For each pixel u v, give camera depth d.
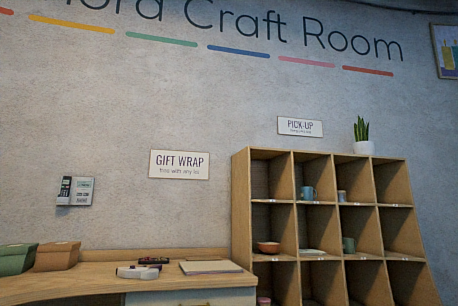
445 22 2.861
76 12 1.972
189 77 2.060
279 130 2.126
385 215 2.017
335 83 2.375
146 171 1.819
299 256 1.594
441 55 2.737
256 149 1.672
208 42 2.173
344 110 2.328
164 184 1.826
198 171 1.894
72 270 1.383
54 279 1.221
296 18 2.447
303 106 2.241
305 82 2.303
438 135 2.500
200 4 2.241
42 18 1.902
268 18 2.372
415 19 2.794
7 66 1.776
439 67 2.681
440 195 2.341
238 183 1.766
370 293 1.757
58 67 1.848
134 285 1.160
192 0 2.232
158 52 2.049
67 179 1.649
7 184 1.618
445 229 2.267
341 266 1.607
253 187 1.960
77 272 1.341
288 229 1.665
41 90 1.787
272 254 1.622
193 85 2.052
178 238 1.766
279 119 2.150
